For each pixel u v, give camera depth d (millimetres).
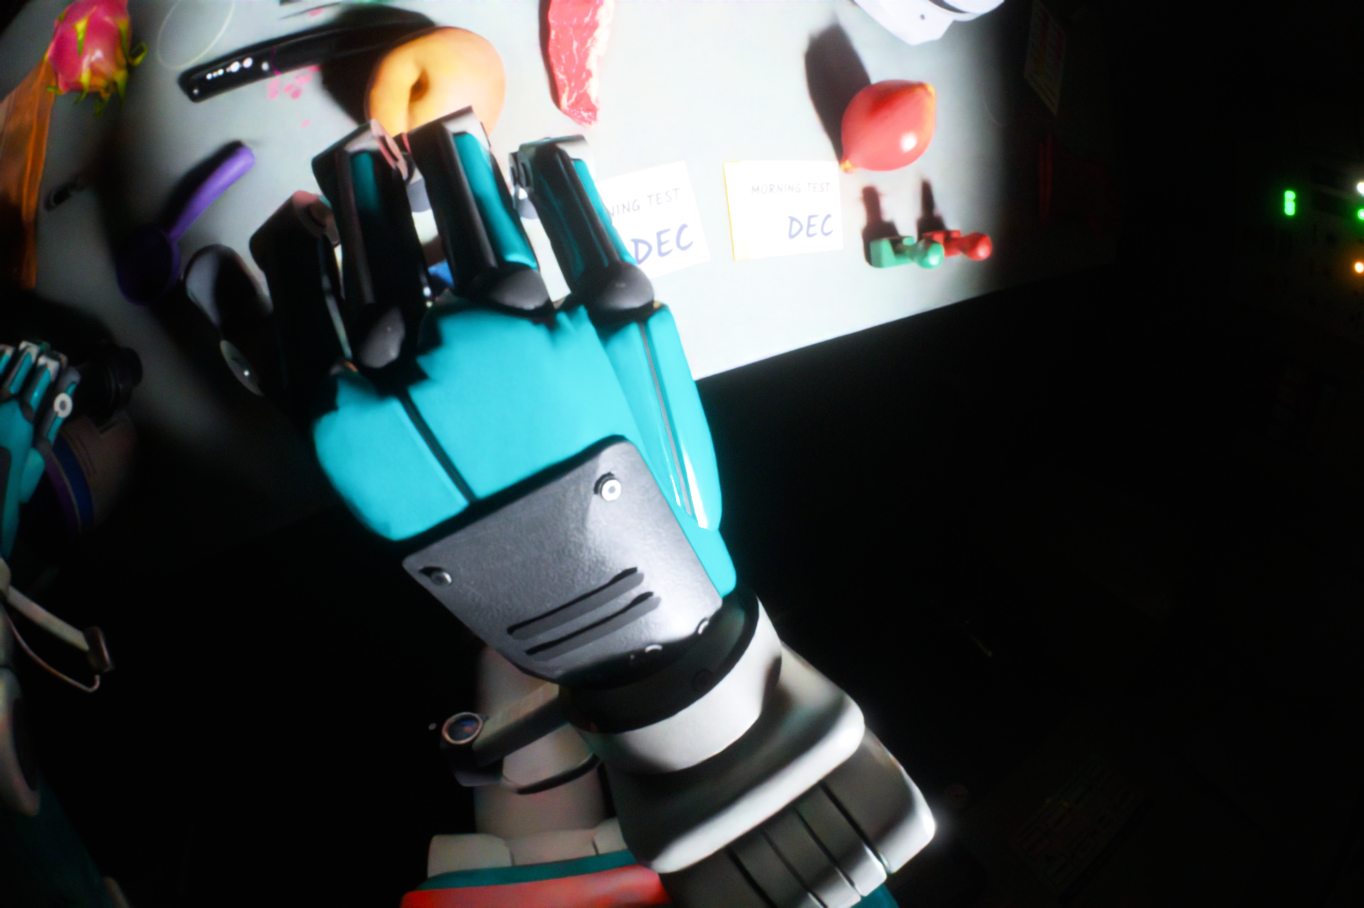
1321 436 736
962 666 1472
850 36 272
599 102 232
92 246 113
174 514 208
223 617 949
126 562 190
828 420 1575
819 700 70
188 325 179
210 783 1023
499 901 127
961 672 1393
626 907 140
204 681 961
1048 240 452
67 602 149
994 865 1035
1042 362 1286
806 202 319
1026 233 430
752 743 67
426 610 1253
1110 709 1375
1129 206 1303
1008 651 1333
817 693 72
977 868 768
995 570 1819
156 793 666
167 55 91
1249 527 1135
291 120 166
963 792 962
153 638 820
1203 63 682
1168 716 1193
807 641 1461
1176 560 1254
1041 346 1250
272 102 154
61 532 95
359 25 158
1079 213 439
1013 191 398
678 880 66
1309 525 817
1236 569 1209
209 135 140
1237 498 1190
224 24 107
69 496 102
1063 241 465
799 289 348
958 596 1644
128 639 758
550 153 50
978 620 1508
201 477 214
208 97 123
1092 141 424
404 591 1199
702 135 272
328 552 1055
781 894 63
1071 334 1314
